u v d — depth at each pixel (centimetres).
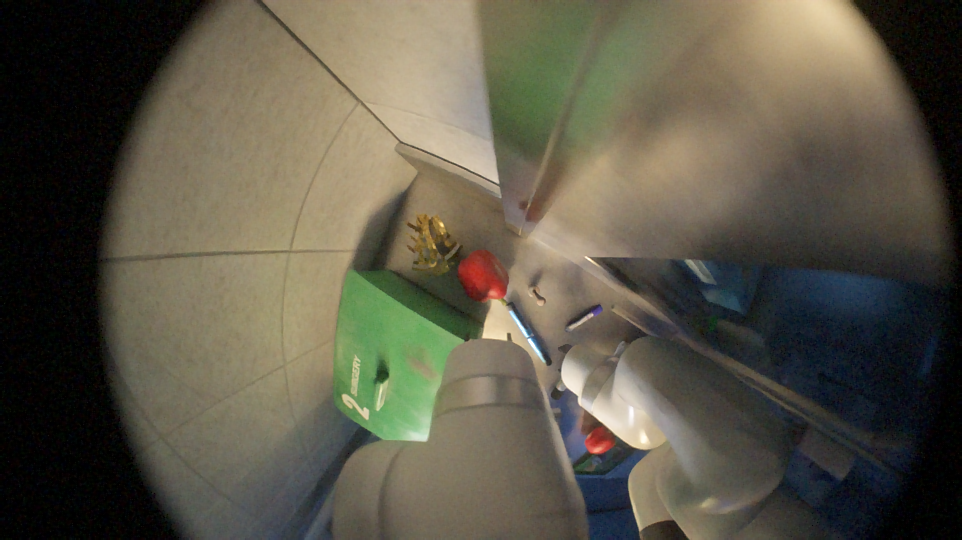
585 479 175.0
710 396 7.4
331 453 28.5
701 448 5.7
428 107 10.3
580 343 38.4
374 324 22.8
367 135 14.7
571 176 6.8
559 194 9.1
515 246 34.3
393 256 32.4
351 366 23.4
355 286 21.6
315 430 21.7
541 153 6.2
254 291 8.1
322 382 24.3
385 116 13.4
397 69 6.0
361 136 14.0
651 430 11.8
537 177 8.5
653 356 12.9
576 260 31.3
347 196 17.8
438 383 25.0
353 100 9.6
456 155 19.2
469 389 8.7
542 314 36.7
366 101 10.6
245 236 5.7
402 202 30.9
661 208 6.4
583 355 22.5
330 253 19.4
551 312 36.8
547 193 9.8
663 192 5.5
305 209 12.1
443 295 34.5
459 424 6.9
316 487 18.2
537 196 11.0
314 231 14.9
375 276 25.2
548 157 6.4
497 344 14.3
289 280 13.1
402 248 32.4
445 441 6.2
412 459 5.2
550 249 34.9
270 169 5.8
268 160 5.2
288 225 10.6
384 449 5.4
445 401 8.4
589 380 19.1
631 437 13.3
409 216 31.5
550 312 36.8
